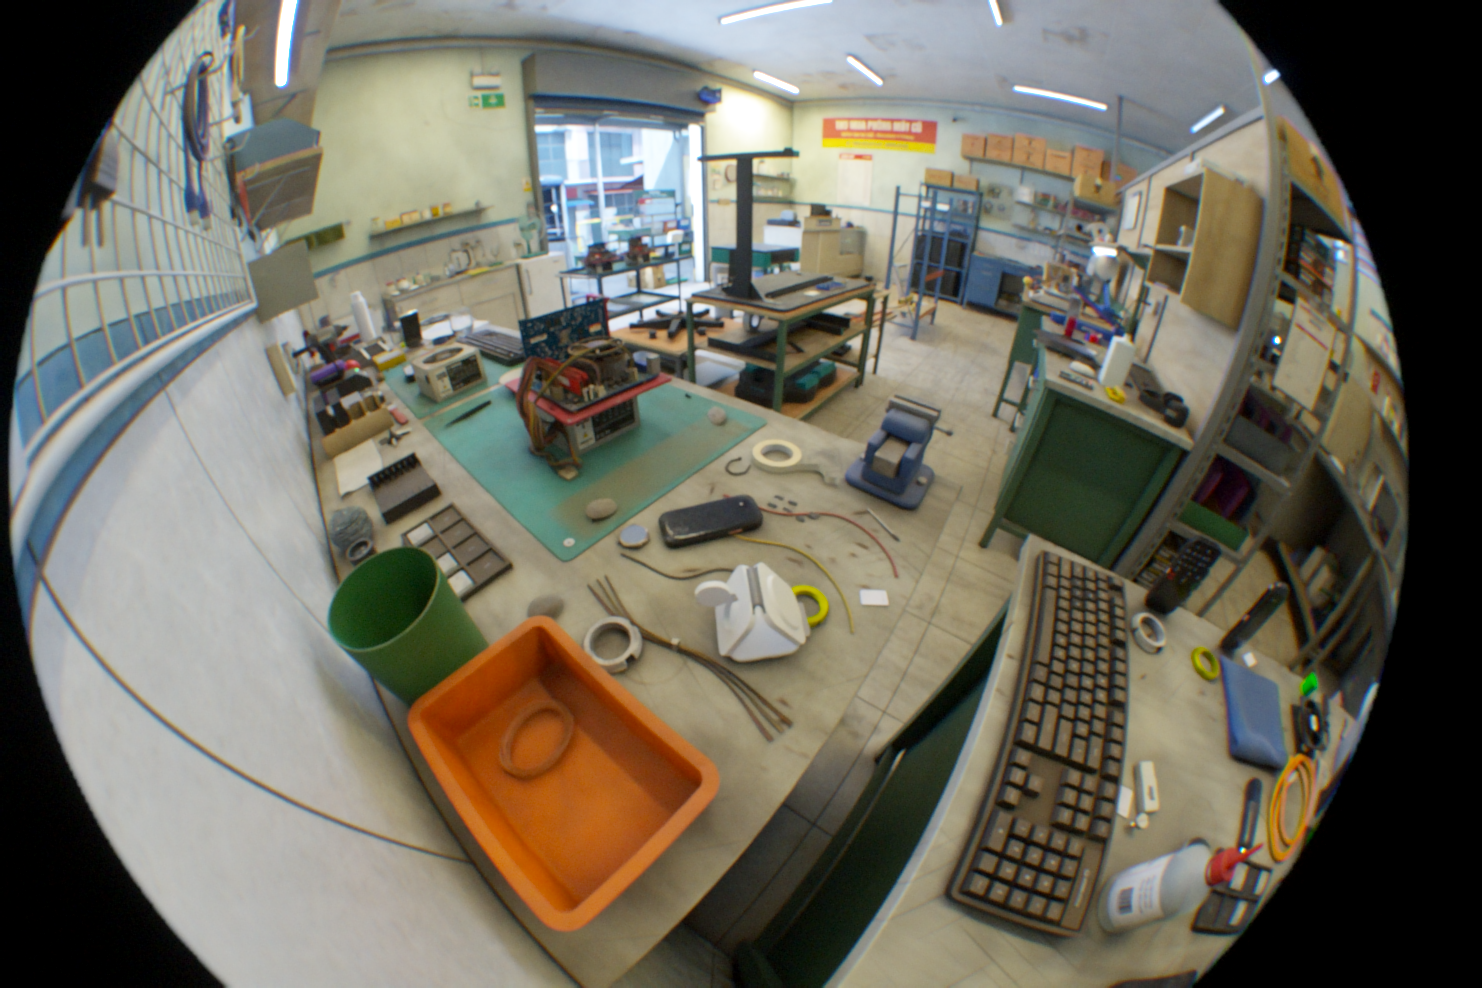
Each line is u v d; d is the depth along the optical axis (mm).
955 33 2082
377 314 2554
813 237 4996
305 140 469
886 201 5642
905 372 3118
